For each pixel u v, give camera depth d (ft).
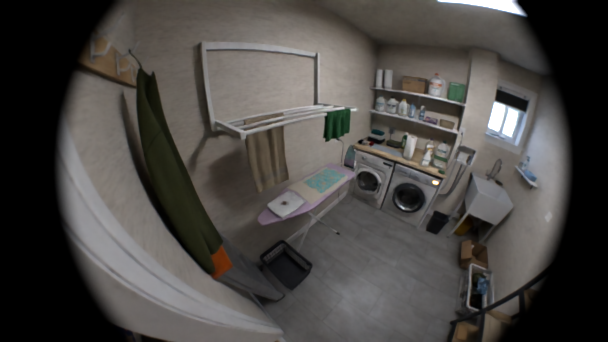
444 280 3.296
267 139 2.498
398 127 6.829
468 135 4.063
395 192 5.823
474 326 1.309
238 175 3.048
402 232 5.612
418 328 2.203
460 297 2.507
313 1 2.560
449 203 5.393
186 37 1.349
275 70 2.812
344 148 6.207
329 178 4.473
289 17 2.421
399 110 6.025
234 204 3.171
